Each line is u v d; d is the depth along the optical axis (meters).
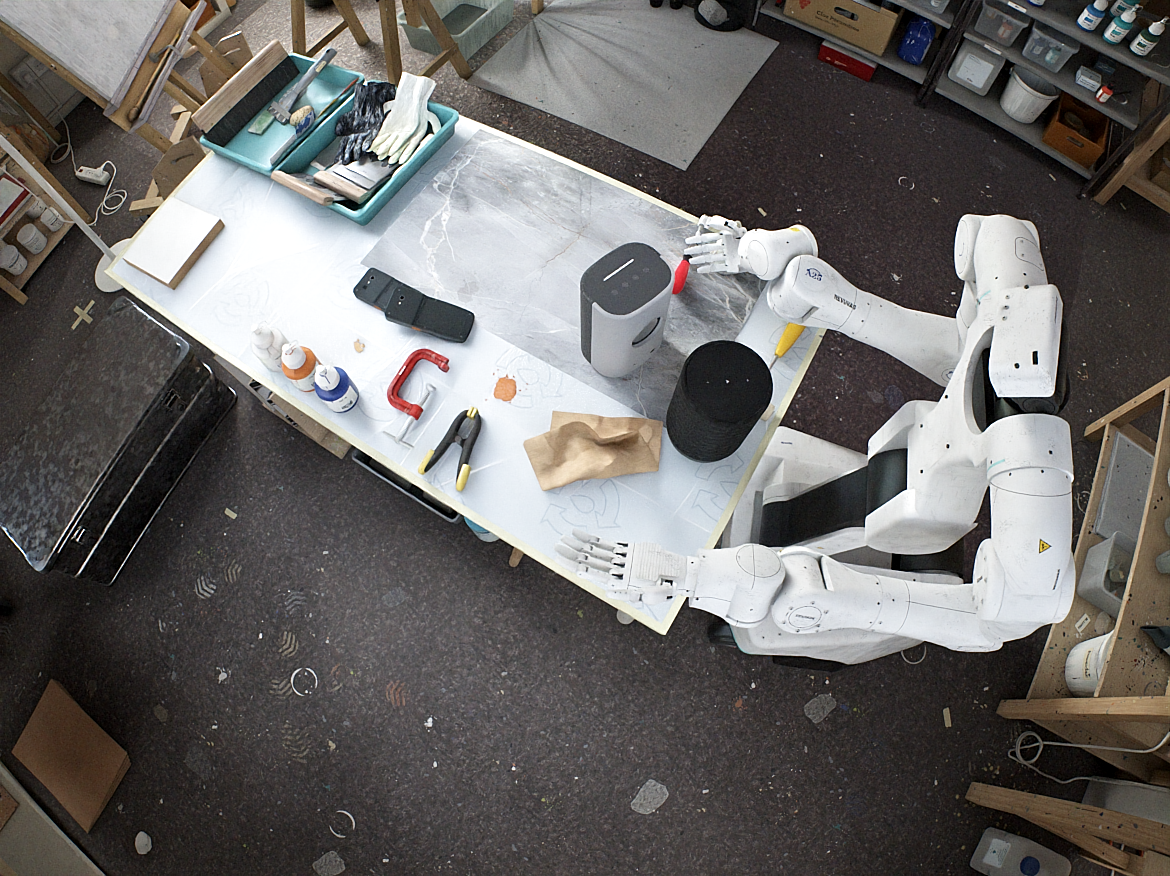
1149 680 1.320
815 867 1.599
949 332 1.018
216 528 1.927
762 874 1.598
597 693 1.775
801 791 1.675
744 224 2.292
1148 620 1.371
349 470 1.991
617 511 1.203
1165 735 1.272
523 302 1.347
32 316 2.213
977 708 1.734
